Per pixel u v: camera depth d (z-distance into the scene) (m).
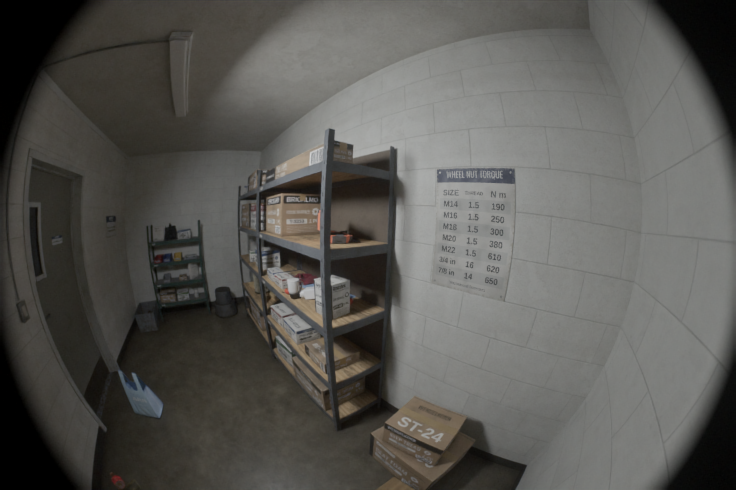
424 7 0.529
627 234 0.386
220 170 2.909
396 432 0.840
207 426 0.912
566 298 0.637
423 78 1.014
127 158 1.470
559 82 0.465
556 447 0.416
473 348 0.996
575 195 0.575
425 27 0.700
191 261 2.537
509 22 0.445
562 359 0.618
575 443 0.286
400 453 0.814
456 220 1.031
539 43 0.433
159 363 1.322
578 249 0.591
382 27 0.742
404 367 1.362
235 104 1.493
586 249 0.560
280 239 1.434
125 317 1.415
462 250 1.023
